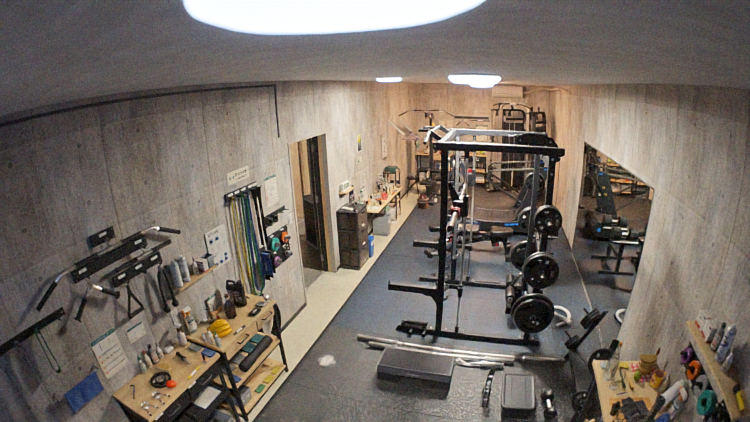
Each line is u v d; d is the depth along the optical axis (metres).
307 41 1.067
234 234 3.140
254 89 3.224
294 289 4.213
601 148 3.958
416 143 9.872
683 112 1.808
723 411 0.919
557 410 2.563
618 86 3.186
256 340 3.148
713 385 1.126
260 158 3.432
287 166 3.909
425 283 4.908
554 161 2.867
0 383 1.057
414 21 0.595
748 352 0.896
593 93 4.228
